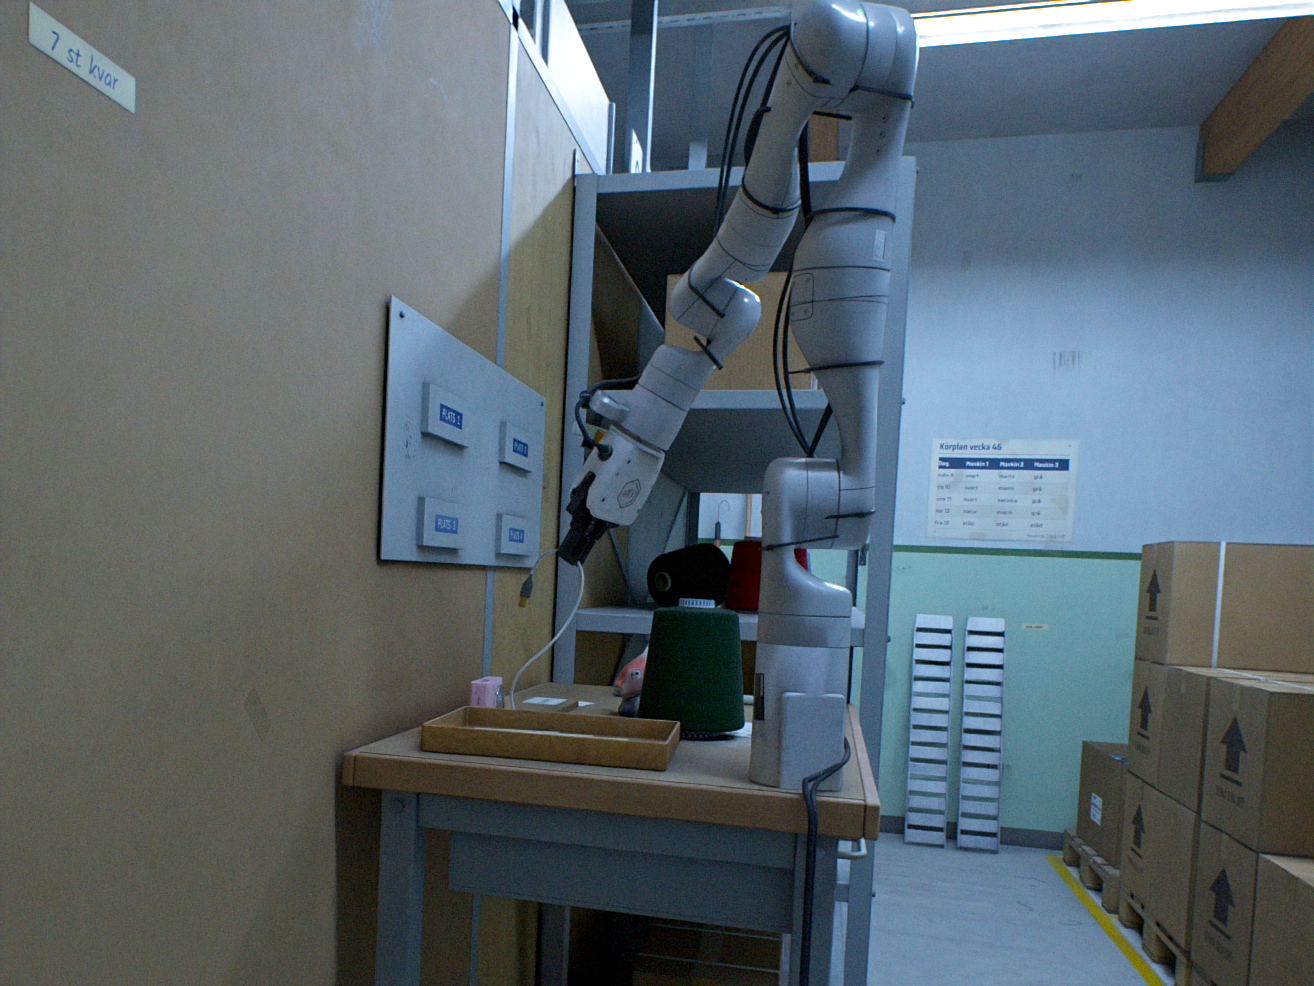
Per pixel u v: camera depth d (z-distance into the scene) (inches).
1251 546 135.43
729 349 50.44
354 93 44.99
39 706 28.81
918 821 194.66
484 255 62.48
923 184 198.82
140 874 33.59
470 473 61.23
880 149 40.65
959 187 197.18
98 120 29.77
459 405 57.59
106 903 32.04
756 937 94.10
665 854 44.47
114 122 30.42
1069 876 177.81
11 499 27.40
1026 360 195.04
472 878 48.17
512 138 66.15
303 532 42.78
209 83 34.81
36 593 28.46
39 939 29.31
